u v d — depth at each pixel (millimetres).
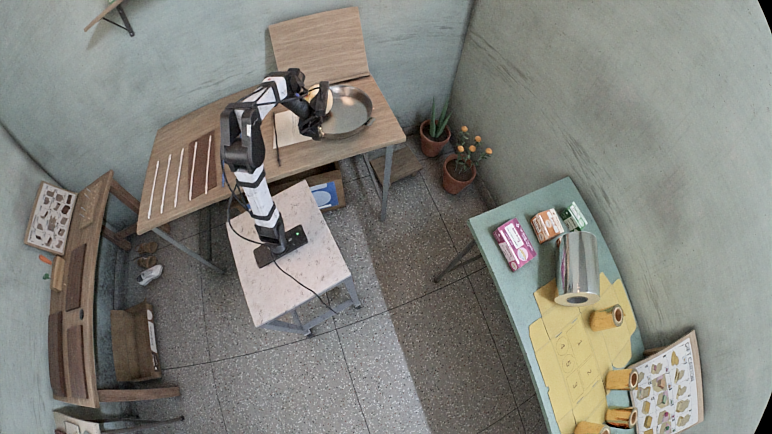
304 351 1296
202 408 1073
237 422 1067
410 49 1333
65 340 511
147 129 1031
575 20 621
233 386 1167
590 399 518
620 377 471
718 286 232
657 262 531
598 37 559
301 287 753
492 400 1152
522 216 838
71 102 584
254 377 1206
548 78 891
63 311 574
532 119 1084
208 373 1183
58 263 639
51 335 457
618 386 464
